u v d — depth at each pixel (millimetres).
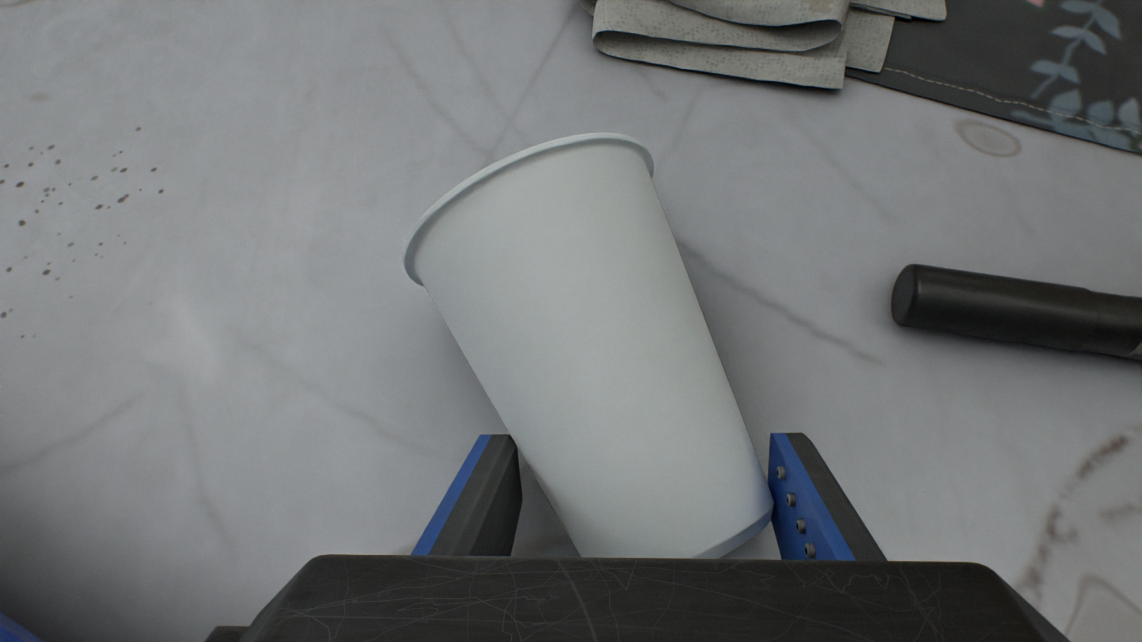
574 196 132
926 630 71
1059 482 166
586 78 228
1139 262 190
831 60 219
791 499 122
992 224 197
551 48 234
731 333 187
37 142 227
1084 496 165
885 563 80
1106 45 222
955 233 197
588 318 128
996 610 73
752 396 179
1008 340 175
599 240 132
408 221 207
